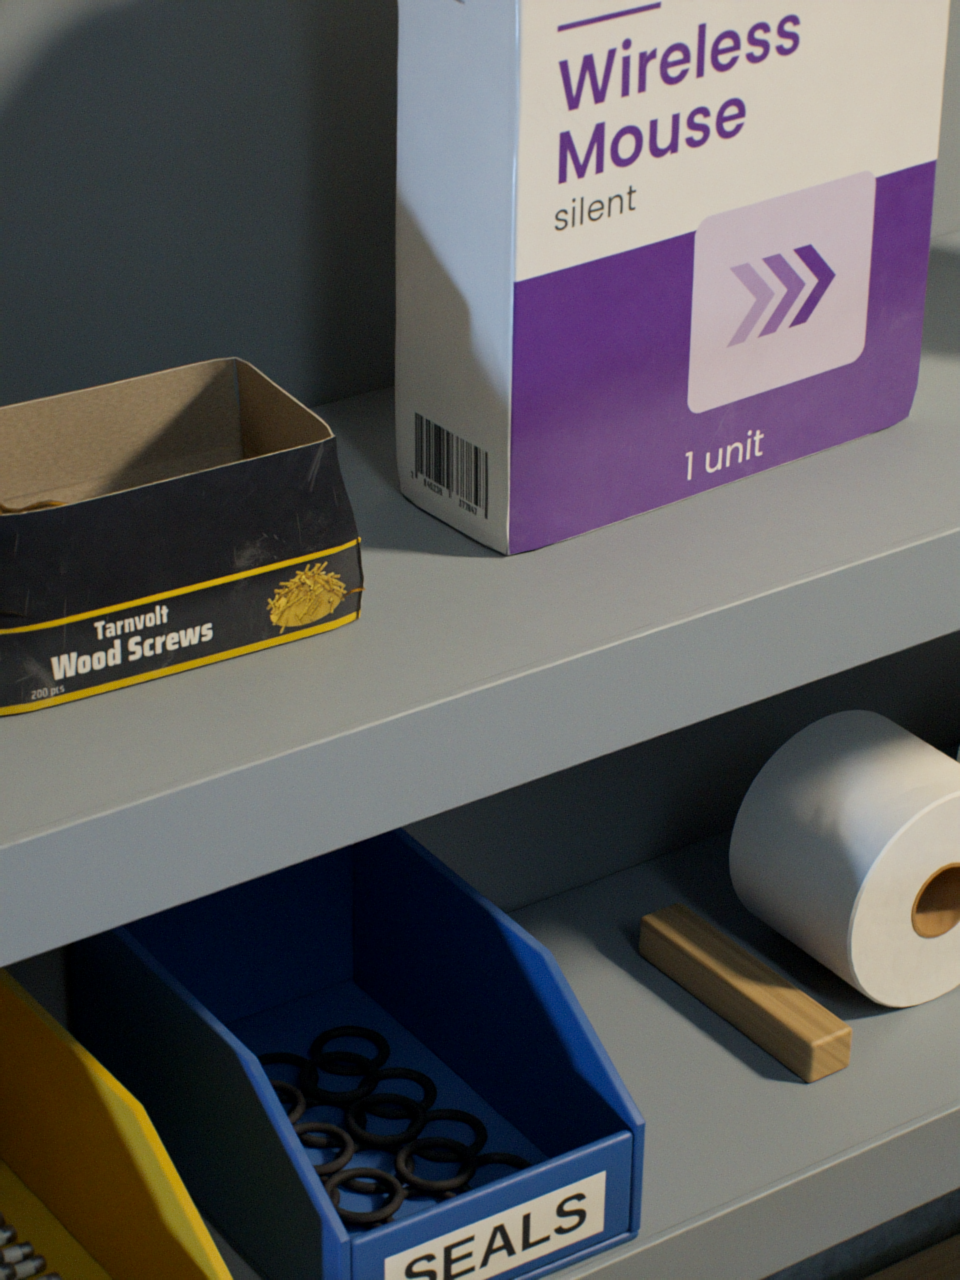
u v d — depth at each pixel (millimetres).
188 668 902
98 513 870
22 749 867
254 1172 997
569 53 899
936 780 1115
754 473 1008
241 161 996
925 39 981
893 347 1025
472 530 968
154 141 975
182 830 851
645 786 1203
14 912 830
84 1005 1074
